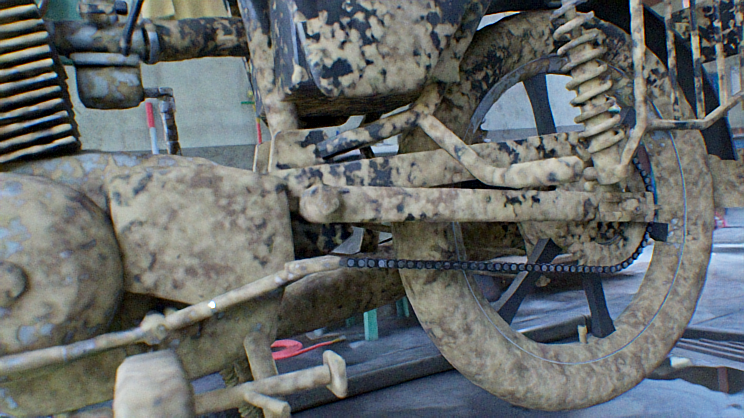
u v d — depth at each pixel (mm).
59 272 422
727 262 3077
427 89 613
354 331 2418
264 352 547
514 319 2324
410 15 563
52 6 1867
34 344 416
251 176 518
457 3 596
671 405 853
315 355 2106
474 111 720
